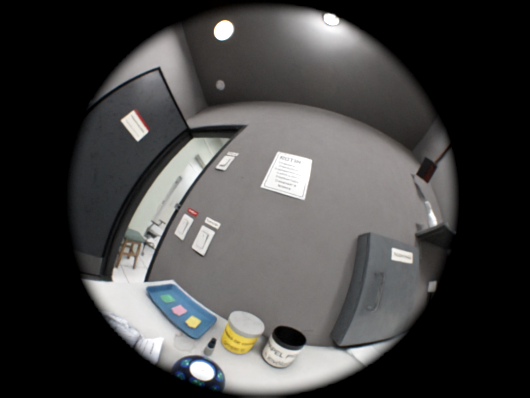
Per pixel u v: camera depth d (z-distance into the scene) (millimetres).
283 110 1023
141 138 575
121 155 448
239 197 504
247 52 662
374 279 210
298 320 241
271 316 261
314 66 643
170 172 1466
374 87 484
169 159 991
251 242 405
